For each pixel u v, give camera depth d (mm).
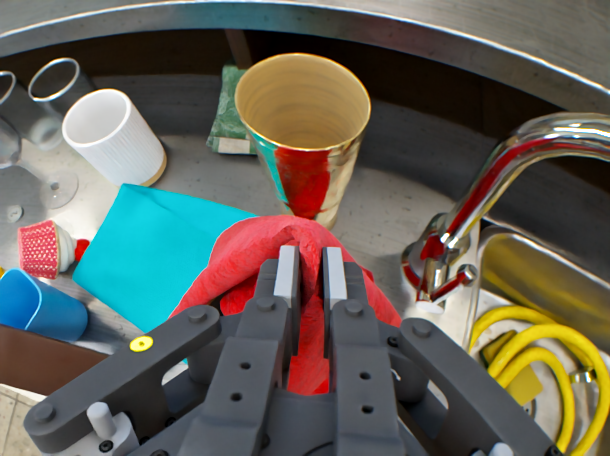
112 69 426
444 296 211
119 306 412
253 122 231
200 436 69
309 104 219
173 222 391
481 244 254
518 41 95
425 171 274
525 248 234
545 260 225
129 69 415
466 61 133
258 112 228
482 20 104
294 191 246
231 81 328
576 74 78
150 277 401
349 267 112
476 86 224
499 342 334
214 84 368
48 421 95
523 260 253
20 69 501
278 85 208
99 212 437
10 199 497
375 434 60
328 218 295
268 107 228
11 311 410
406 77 264
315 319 133
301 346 150
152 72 401
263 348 83
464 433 65
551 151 78
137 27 247
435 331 76
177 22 228
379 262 308
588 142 58
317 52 307
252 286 224
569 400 291
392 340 84
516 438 51
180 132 390
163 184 402
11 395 1635
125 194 387
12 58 511
